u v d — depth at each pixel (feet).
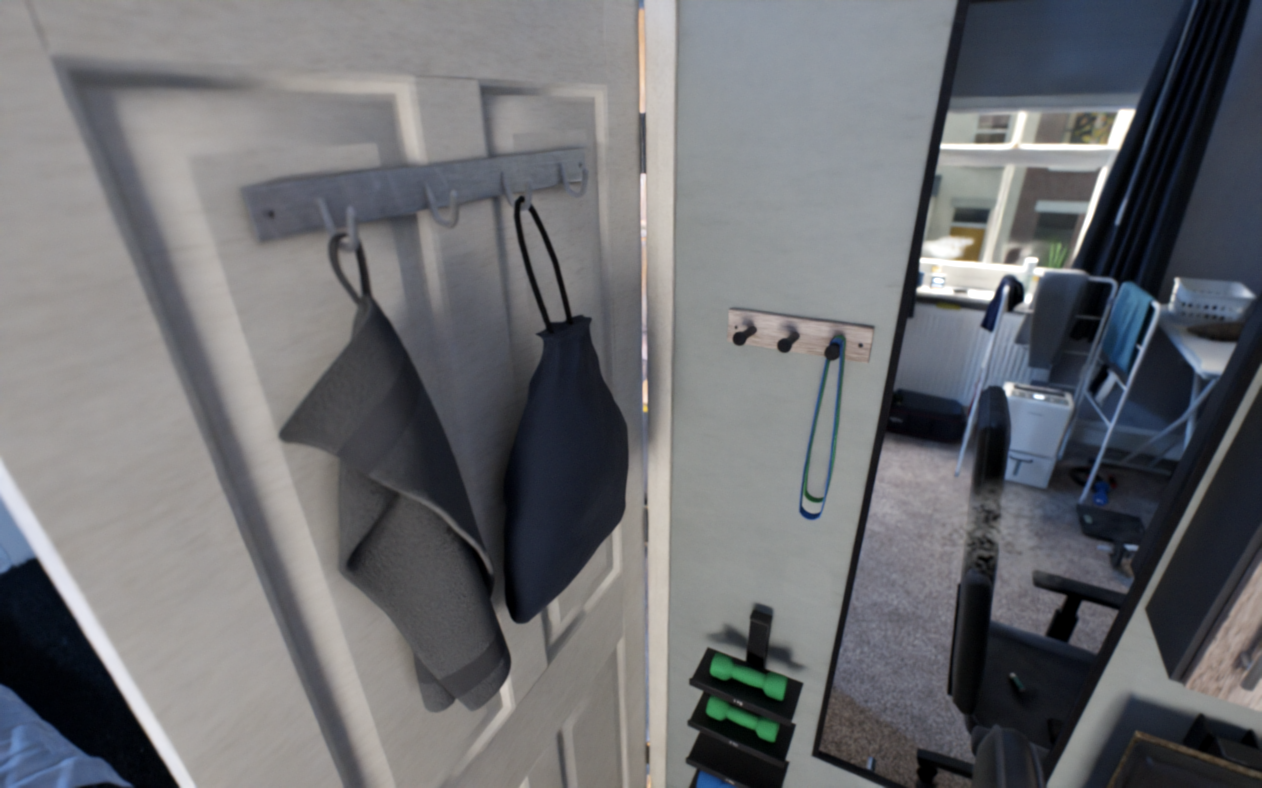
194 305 1.405
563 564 2.539
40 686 7.052
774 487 3.607
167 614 1.458
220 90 1.371
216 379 1.485
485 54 2.023
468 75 1.975
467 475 2.419
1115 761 3.294
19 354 1.127
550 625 3.330
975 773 2.026
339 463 1.751
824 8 2.497
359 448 1.631
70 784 4.933
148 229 1.301
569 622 3.558
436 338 2.141
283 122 1.500
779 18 2.588
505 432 2.560
